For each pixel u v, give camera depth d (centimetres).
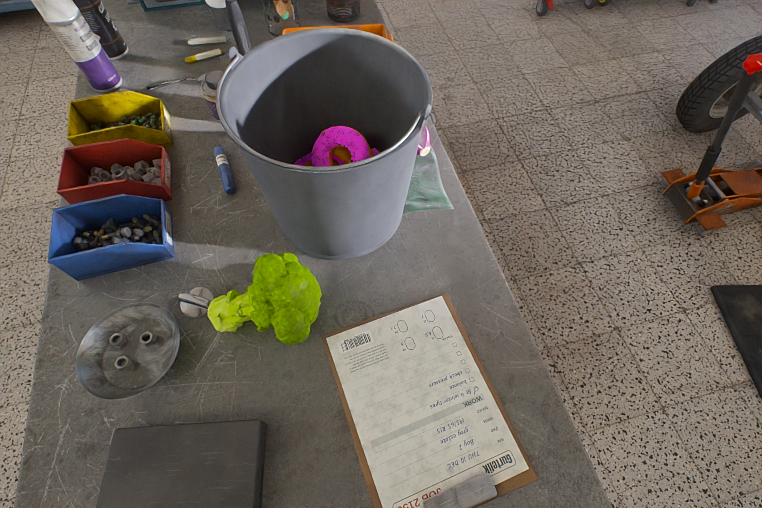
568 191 188.4
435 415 59.8
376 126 75.2
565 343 152.4
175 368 62.9
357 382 62.0
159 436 54.5
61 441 57.6
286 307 56.1
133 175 78.5
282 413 60.0
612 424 138.5
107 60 90.2
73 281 70.0
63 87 218.1
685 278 166.9
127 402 60.4
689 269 169.0
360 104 72.8
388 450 57.4
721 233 178.2
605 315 158.2
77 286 69.5
